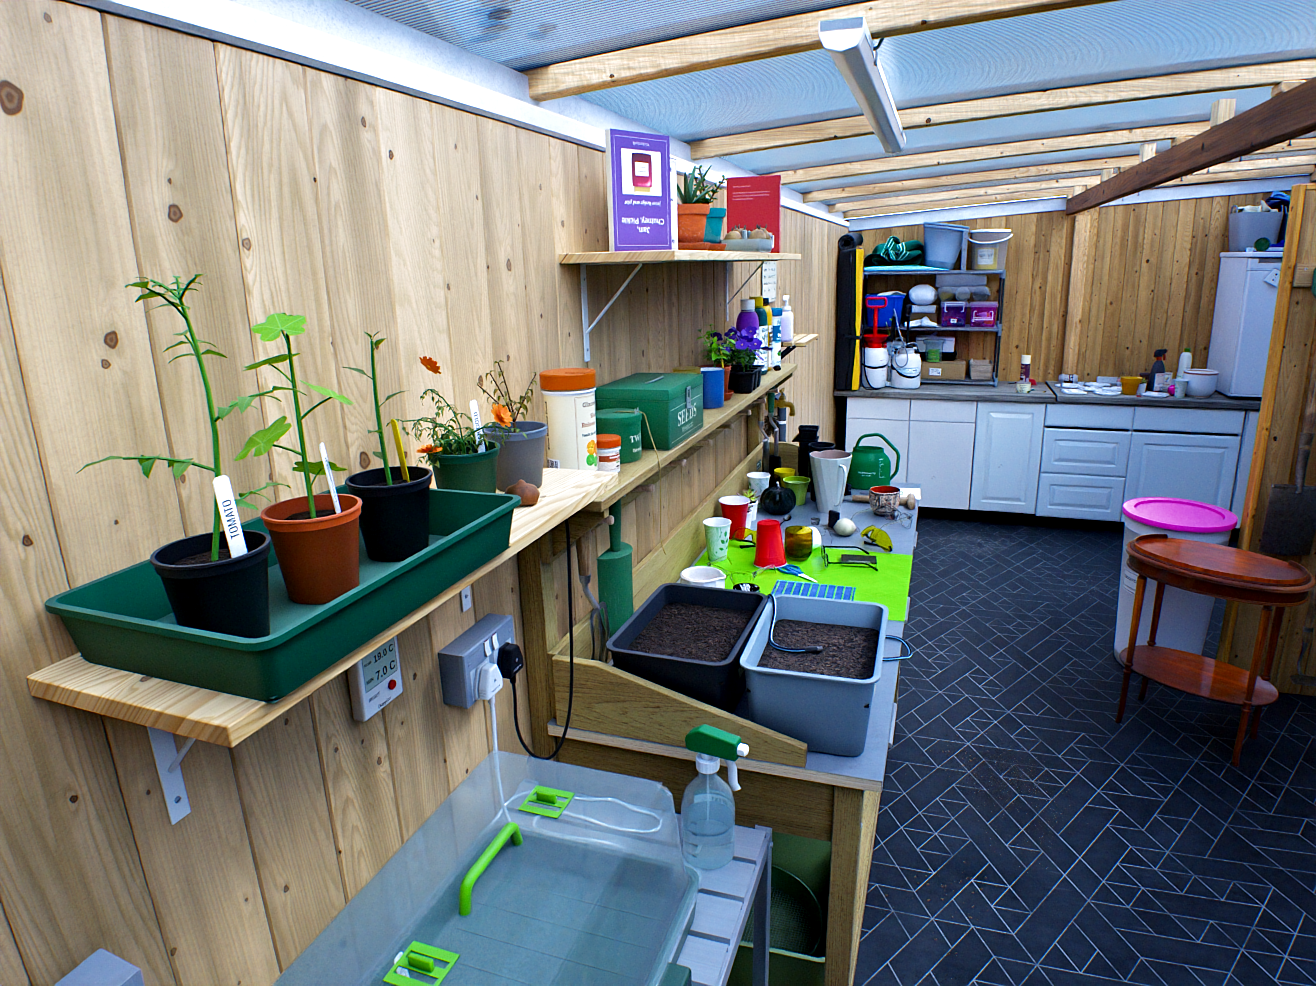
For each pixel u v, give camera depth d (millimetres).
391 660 1075
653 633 1570
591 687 1426
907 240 5719
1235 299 4771
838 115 2131
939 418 5347
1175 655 3067
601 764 1504
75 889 685
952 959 2039
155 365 741
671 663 1394
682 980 982
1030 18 1368
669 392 1632
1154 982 1929
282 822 928
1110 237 5289
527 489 1072
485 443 1069
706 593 1683
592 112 1678
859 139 2567
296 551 742
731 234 2125
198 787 811
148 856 757
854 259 5235
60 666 655
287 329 704
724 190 2578
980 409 5247
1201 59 1759
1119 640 3504
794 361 3997
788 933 1841
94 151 664
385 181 1031
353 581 785
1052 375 5634
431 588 777
